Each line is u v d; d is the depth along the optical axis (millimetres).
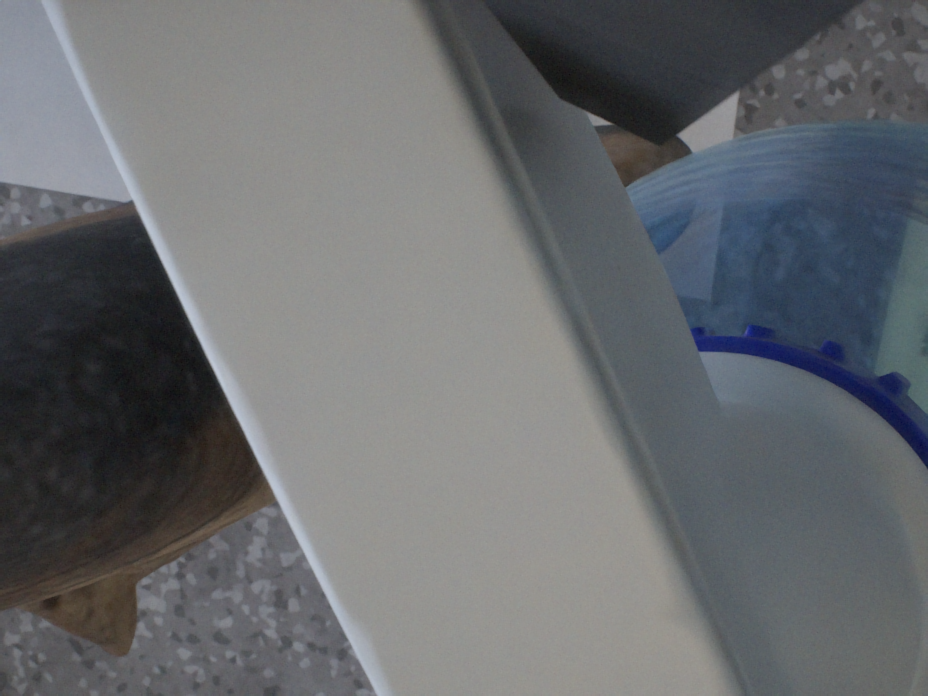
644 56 90
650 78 94
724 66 83
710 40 79
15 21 493
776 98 459
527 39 101
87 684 526
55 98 495
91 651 523
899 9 449
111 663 523
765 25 72
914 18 449
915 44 450
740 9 71
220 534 509
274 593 509
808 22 68
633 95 102
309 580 506
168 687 521
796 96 458
